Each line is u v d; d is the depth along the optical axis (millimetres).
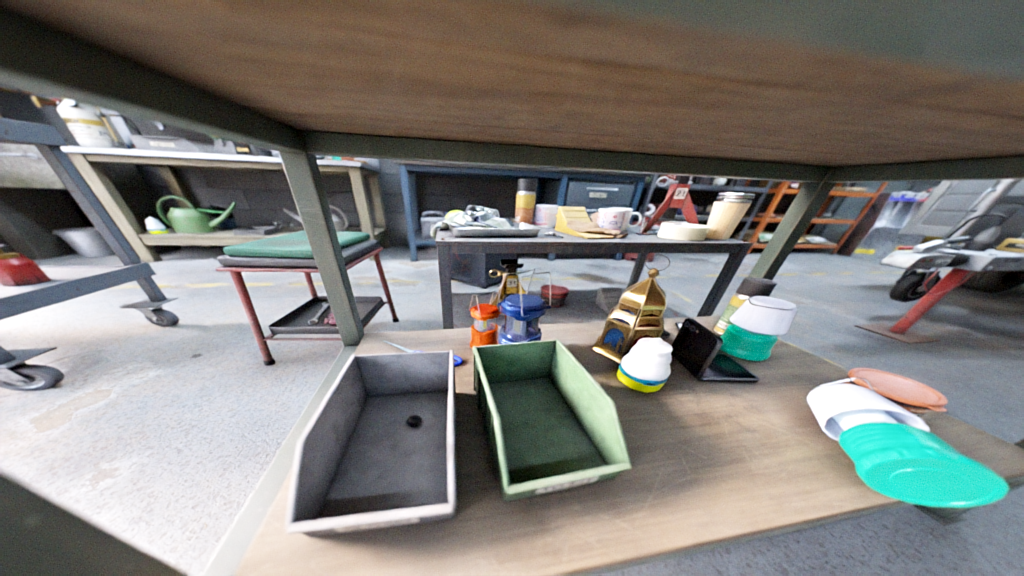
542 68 193
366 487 336
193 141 2066
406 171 1859
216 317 1185
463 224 850
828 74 186
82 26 161
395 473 354
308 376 842
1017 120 265
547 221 1036
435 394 493
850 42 89
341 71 211
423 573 268
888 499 352
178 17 149
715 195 3020
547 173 2017
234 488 526
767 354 645
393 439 402
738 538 320
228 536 303
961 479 314
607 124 337
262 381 813
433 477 351
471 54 177
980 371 1000
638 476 369
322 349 983
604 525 313
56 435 620
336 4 133
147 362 878
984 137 331
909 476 333
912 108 243
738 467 387
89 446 597
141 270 978
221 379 815
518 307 498
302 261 714
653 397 516
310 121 380
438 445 395
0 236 1821
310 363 903
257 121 338
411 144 473
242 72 220
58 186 1696
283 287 1558
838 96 223
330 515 306
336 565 271
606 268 2230
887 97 221
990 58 95
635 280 1372
